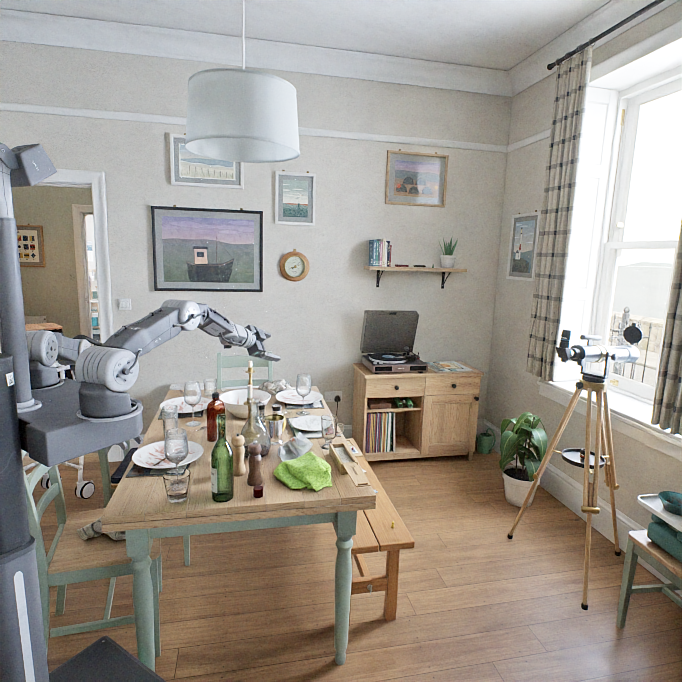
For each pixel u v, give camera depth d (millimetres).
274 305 3581
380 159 3551
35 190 5482
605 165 2997
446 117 3598
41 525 2670
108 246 3259
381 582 2014
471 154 3693
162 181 3262
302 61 3286
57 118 3061
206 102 1765
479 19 2771
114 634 1928
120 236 3268
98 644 1586
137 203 3253
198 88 1784
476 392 3598
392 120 3517
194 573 2315
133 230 3279
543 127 3299
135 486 1642
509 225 3736
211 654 1848
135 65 3100
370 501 1636
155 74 3134
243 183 3357
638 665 1851
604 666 1843
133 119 3145
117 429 1127
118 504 1523
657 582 2345
